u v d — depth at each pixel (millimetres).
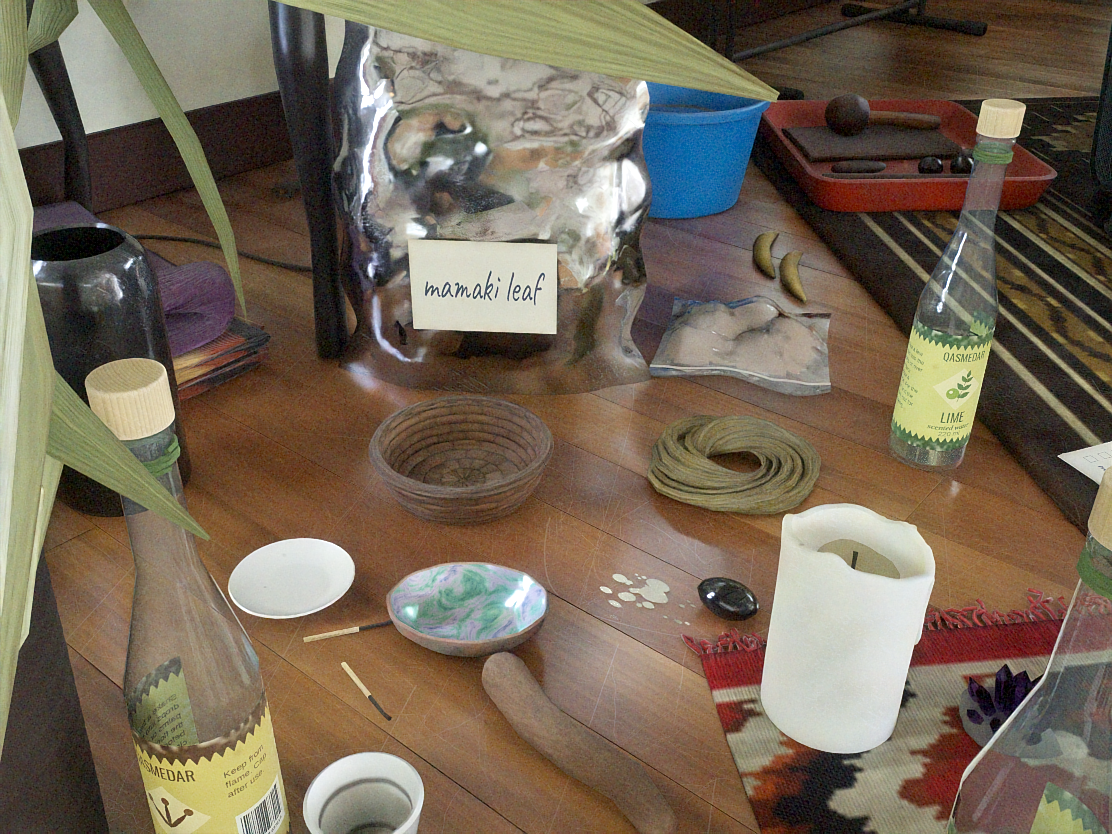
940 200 1280
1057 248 1199
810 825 545
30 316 127
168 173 1333
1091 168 1235
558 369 894
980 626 674
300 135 873
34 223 1092
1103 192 1234
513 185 840
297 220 1275
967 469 833
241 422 880
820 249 1217
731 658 647
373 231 862
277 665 643
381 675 636
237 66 1375
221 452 841
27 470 113
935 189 1268
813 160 1424
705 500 761
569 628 673
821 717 572
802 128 1530
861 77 1908
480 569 683
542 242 848
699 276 1148
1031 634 669
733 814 555
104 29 1228
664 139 1225
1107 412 890
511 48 123
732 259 1190
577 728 575
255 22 1375
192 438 858
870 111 1495
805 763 579
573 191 840
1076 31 2256
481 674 638
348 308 1069
